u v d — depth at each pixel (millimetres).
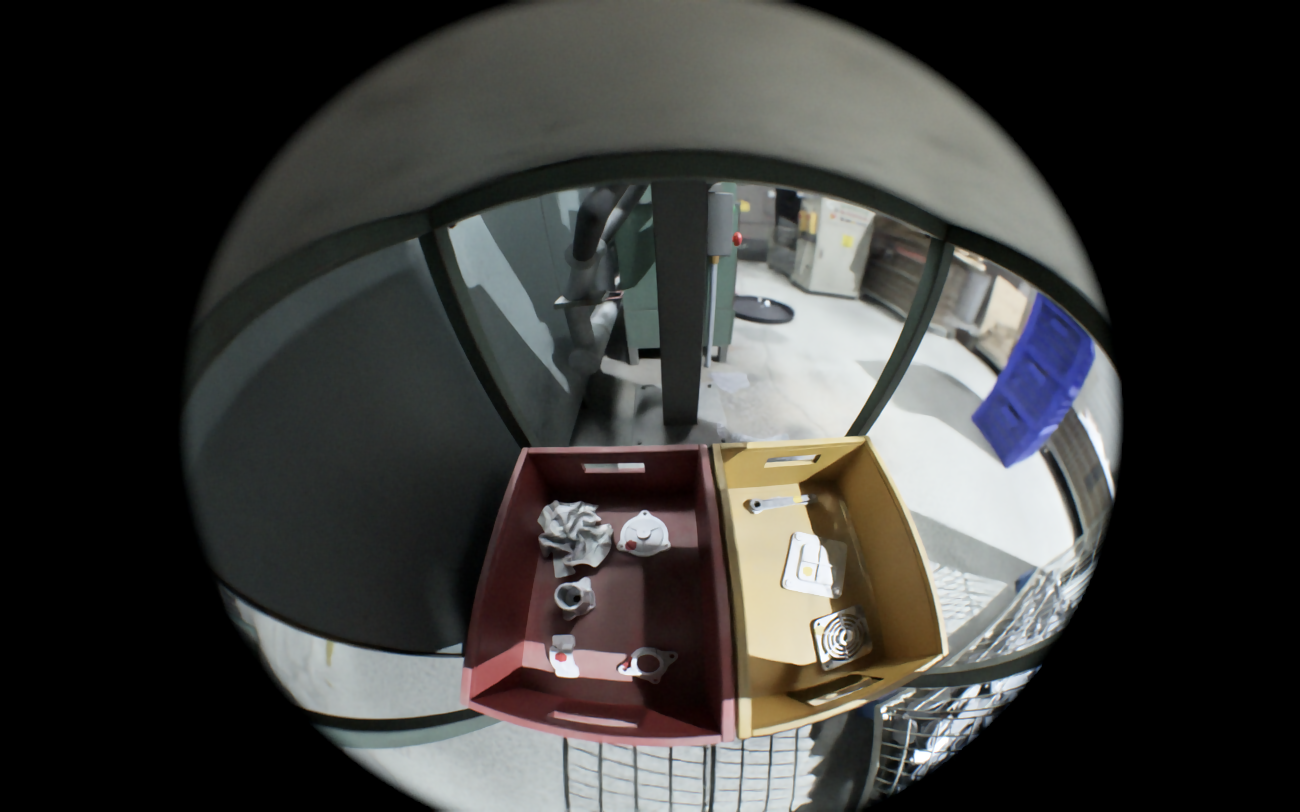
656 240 523
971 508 537
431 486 278
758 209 2820
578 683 262
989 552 382
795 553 401
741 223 3020
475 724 130
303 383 107
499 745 208
